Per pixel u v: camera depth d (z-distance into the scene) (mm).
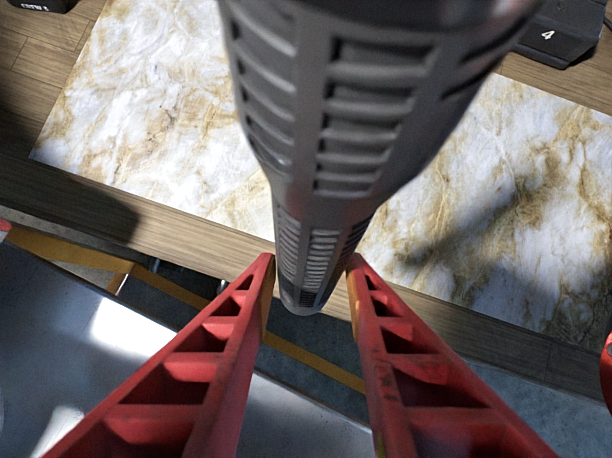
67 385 390
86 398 390
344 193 56
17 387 385
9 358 389
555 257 457
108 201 415
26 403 384
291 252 103
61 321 400
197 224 421
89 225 409
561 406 1358
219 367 80
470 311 436
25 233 617
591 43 448
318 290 137
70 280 407
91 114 429
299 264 109
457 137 470
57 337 397
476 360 427
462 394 77
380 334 92
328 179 52
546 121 487
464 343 429
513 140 478
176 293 1157
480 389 73
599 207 474
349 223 77
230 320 100
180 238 416
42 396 386
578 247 462
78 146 421
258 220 428
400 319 99
